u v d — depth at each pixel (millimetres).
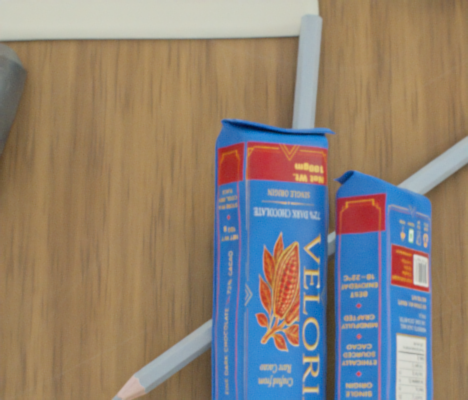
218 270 435
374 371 418
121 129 476
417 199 441
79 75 480
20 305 462
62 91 478
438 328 465
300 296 427
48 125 476
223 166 434
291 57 484
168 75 481
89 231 468
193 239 469
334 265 468
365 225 427
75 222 469
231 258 429
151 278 465
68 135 475
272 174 424
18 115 476
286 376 424
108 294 464
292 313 426
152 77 481
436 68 485
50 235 467
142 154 474
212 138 476
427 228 447
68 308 462
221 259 434
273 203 424
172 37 482
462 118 481
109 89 479
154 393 457
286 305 425
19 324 461
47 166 473
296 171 428
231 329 424
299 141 429
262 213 422
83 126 476
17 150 473
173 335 461
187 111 478
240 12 485
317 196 432
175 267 466
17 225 468
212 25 484
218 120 478
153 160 474
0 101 454
